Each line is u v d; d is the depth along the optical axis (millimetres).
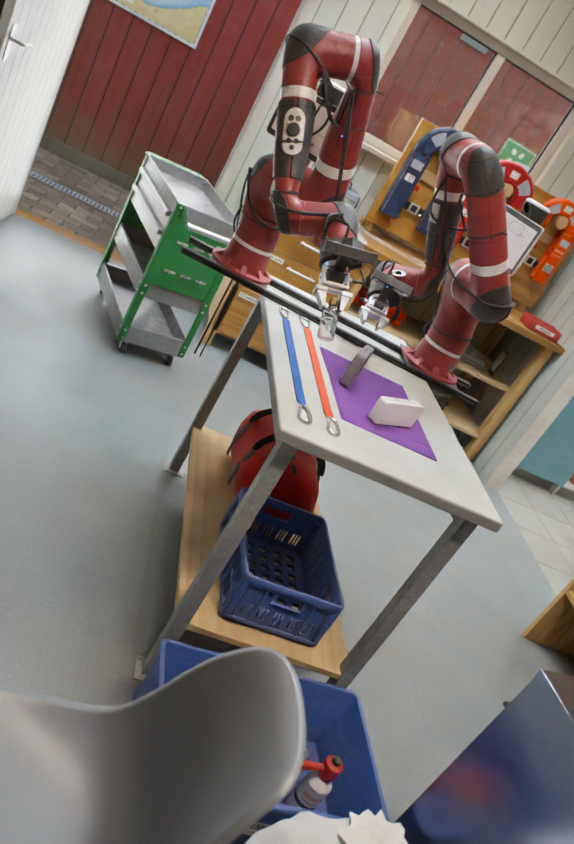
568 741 1355
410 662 2528
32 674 1759
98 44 5342
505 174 3983
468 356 4320
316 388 1821
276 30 5357
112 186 5744
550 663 2981
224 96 5559
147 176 3441
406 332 4247
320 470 2400
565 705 1390
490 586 3281
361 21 3840
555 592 3559
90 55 5374
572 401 4383
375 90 1770
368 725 2173
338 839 1186
